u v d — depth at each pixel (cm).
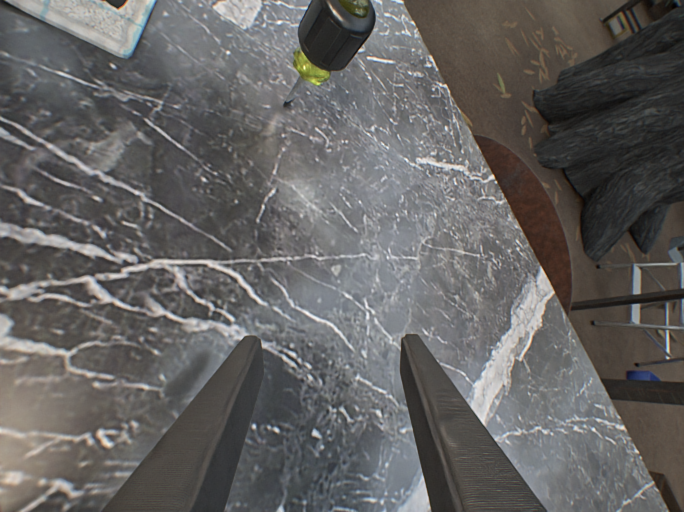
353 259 30.6
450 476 6.0
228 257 25.2
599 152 218.2
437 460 6.5
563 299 99.7
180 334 22.5
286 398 25.0
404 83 39.6
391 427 28.7
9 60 21.3
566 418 40.6
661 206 248.4
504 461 6.2
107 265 21.4
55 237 20.4
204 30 28.4
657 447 221.0
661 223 260.0
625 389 96.0
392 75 38.9
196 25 28.1
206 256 24.5
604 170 225.6
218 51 28.6
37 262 19.8
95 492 18.8
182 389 21.9
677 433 238.5
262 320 25.4
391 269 32.5
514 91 232.7
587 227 230.8
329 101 33.4
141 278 22.2
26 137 20.8
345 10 21.1
